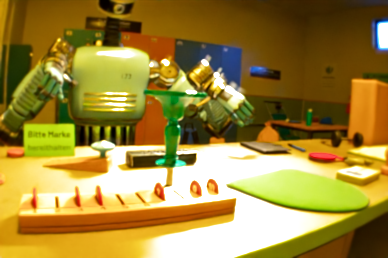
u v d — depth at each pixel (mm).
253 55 5491
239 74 4774
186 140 2589
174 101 450
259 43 5527
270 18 5592
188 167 618
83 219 292
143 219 324
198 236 311
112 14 990
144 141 4179
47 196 323
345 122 5209
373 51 4545
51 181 448
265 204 416
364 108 1023
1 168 476
